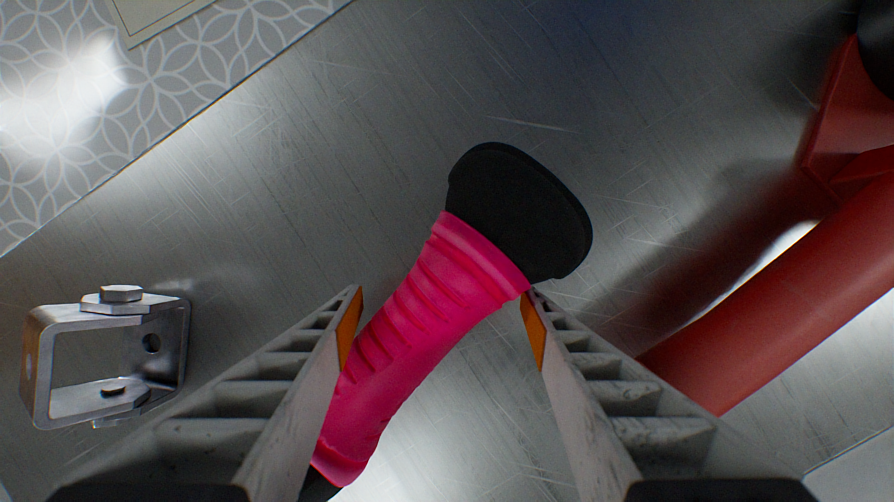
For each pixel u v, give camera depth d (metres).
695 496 0.066
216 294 0.185
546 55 0.170
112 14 0.182
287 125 0.179
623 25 0.167
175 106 0.182
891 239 0.123
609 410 0.098
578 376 0.099
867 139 0.158
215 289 0.185
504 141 0.172
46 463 0.194
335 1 0.175
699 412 0.087
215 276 0.184
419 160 0.175
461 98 0.173
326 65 0.177
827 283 0.125
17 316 0.193
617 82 0.168
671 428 0.083
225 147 0.182
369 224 0.178
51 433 0.194
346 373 0.141
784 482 0.069
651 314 0.170
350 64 0.176
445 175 0.175
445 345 0.140
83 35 0.184
